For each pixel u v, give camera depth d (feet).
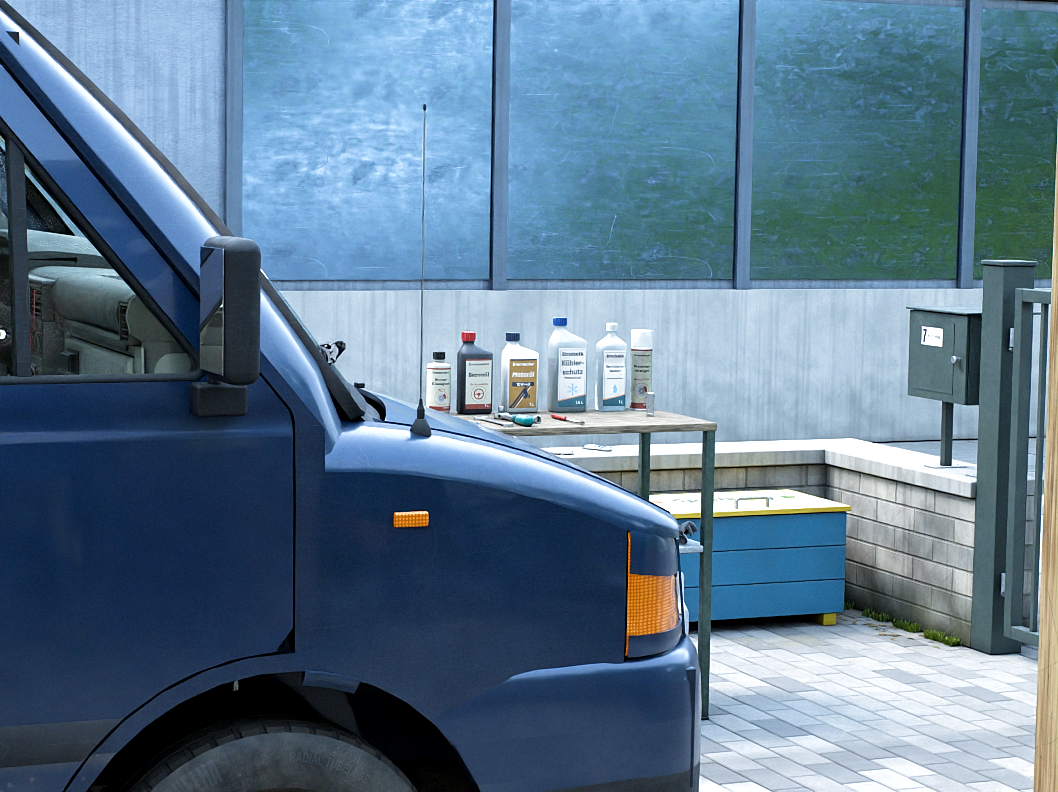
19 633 12.197
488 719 13.305
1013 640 25.604
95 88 12.724
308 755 12.973
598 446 28.219
